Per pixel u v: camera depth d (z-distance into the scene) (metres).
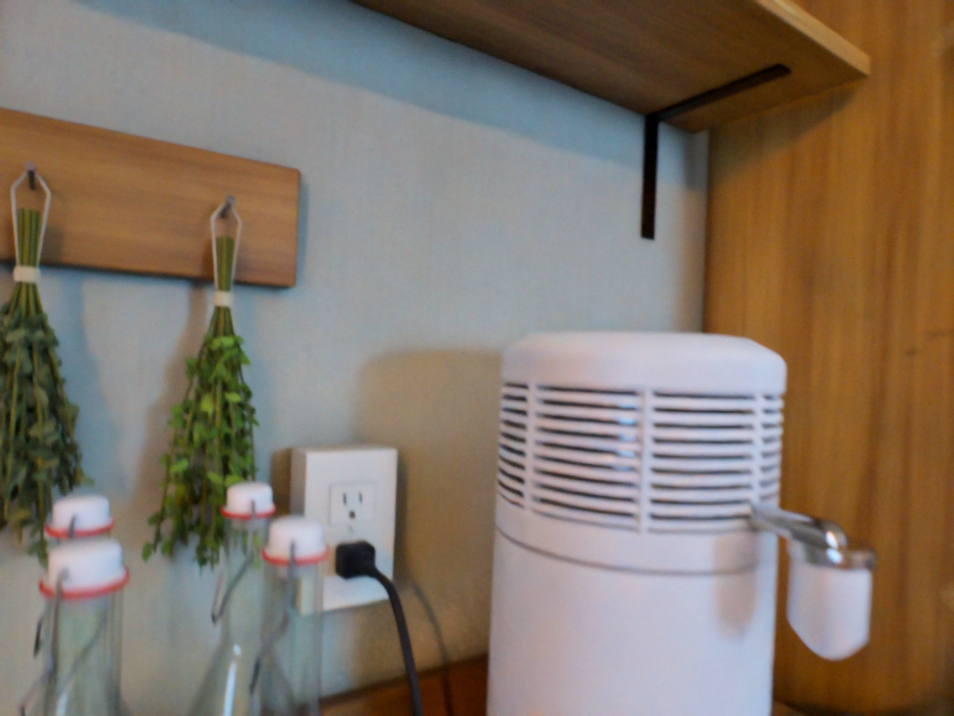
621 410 0.377
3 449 0.333
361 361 0.507
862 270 0.607
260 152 0.456
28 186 0.362
